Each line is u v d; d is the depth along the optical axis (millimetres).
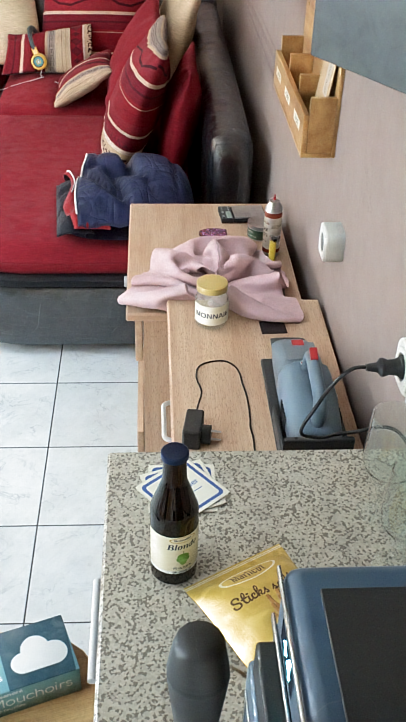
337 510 1154
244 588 992
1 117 3594
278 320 1877
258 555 1064
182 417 1619
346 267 1736
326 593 512
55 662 1395
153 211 2418
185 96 2912
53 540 2283
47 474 2488
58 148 3302
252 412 1636
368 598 510
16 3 4043
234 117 2869
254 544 1101
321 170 1982
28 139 3366
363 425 1606
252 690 572
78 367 2918
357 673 468
